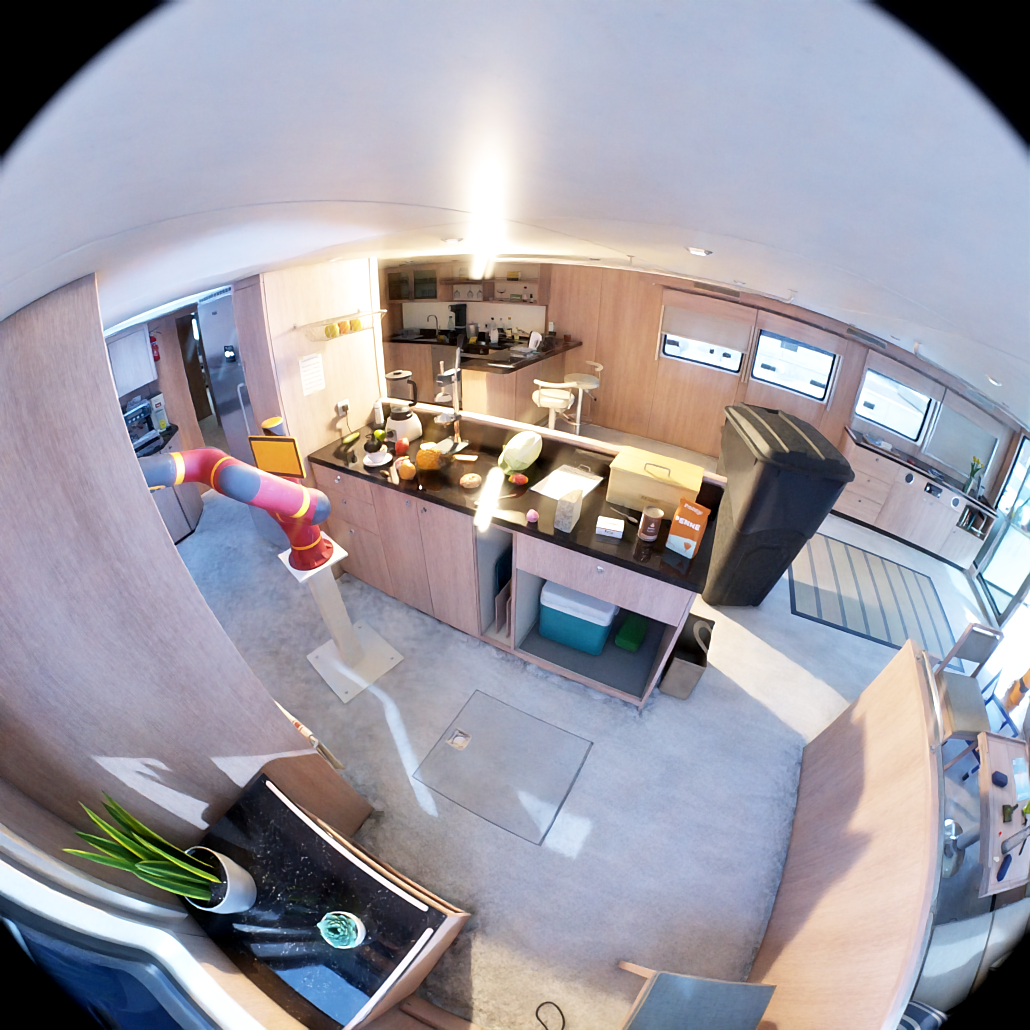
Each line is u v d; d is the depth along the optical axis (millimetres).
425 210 570
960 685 1179
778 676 1948
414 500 1767
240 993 241
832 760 1225
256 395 1794
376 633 2172
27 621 252
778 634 2200
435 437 2156
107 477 369
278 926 449
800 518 1808
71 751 307
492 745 1695
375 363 2209
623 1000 731
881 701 1057
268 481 983
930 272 213
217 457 874
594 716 1823
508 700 1892
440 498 1657
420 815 1400
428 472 1834
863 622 2219
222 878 432
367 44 66
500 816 1419
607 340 4087
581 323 4109
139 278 416
